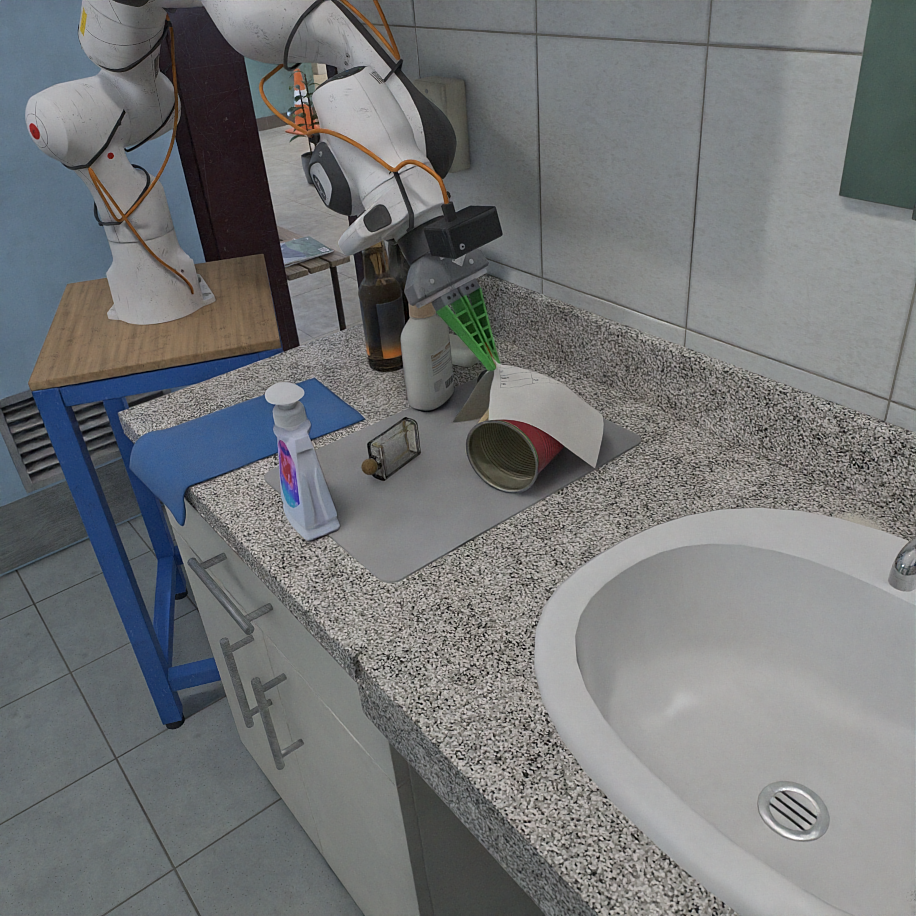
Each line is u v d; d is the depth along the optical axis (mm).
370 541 882
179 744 1702
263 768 1491
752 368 952
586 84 984
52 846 1529
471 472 977
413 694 707
